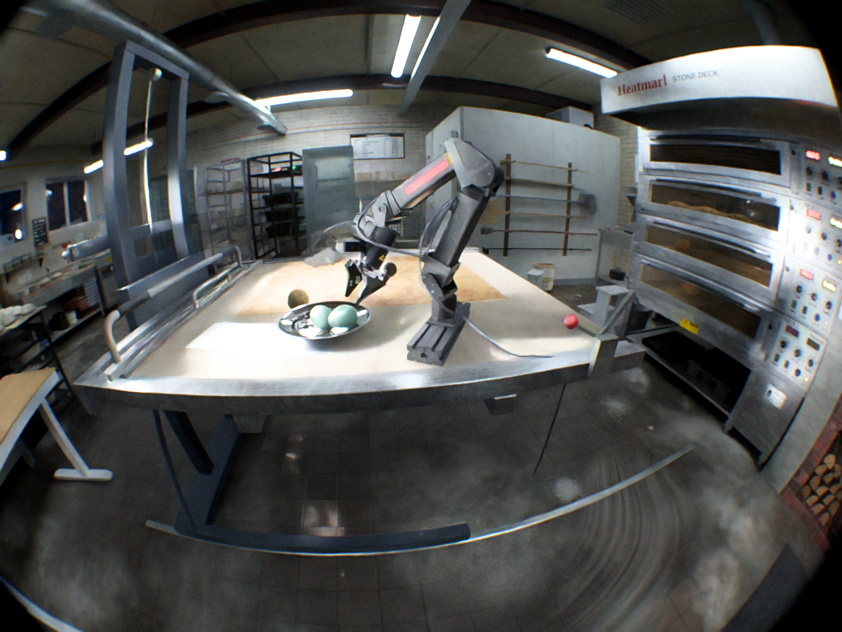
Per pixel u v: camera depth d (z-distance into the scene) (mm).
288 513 1066
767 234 782
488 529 1000
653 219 1720
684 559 562
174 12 999
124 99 543
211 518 904
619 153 3461
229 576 709
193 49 1671
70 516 572
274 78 2981
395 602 713
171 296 981
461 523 969
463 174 556
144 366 578
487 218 3584
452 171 584
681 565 543
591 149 3411
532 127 3243
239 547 851
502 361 620
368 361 646
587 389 1843
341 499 1170
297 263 1570
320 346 705
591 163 3487
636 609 465
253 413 510
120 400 464
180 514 846
